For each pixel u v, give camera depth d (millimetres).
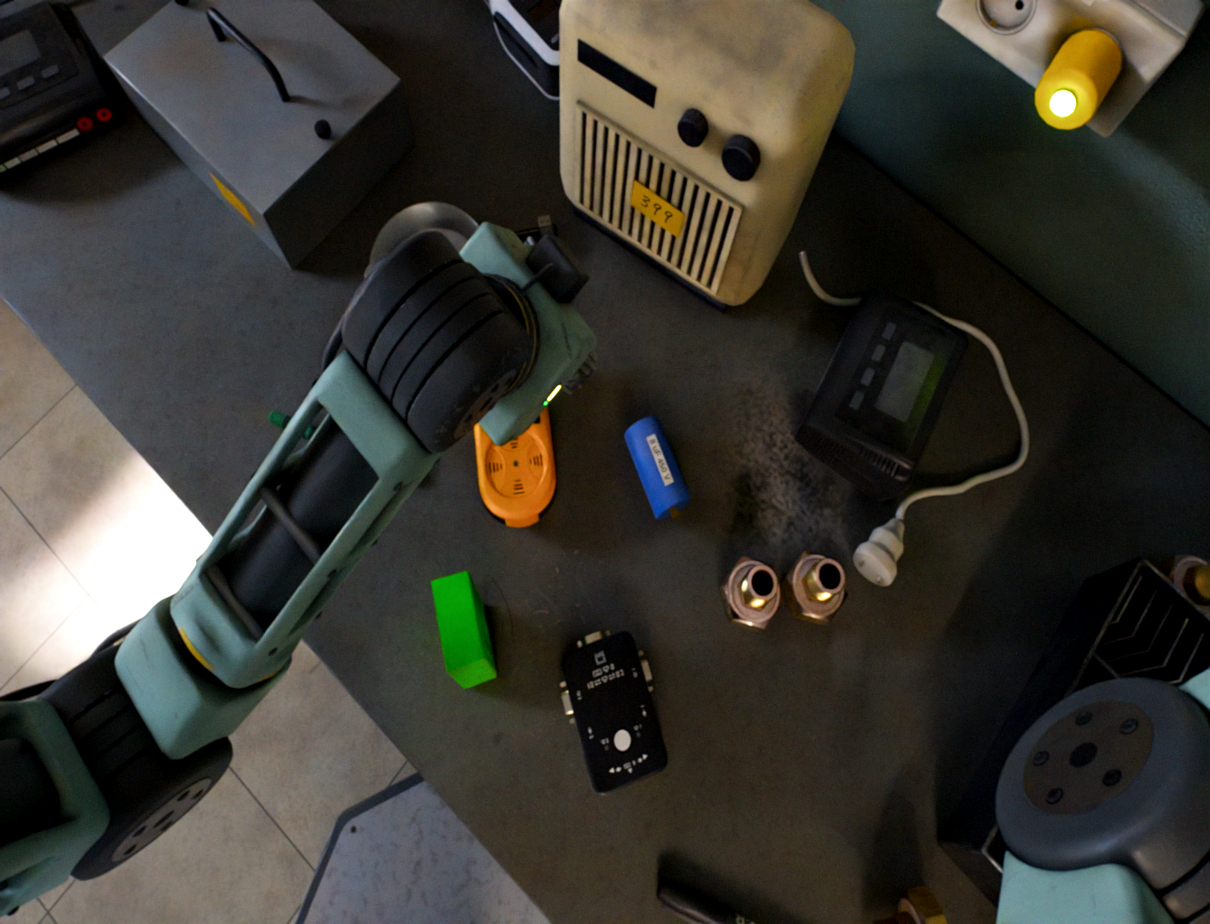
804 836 590
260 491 391
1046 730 370
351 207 738
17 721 396
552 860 576
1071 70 512
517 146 774
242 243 724
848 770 606
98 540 1481
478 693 610
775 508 670
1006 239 740
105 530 1488
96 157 746
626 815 588
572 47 568
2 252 709
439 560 641
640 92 558
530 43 749
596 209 693
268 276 715
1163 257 644
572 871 574
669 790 595
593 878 574
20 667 1404
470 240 451
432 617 627
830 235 759
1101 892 288
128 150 750
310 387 683
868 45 710
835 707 620
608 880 574
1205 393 698
